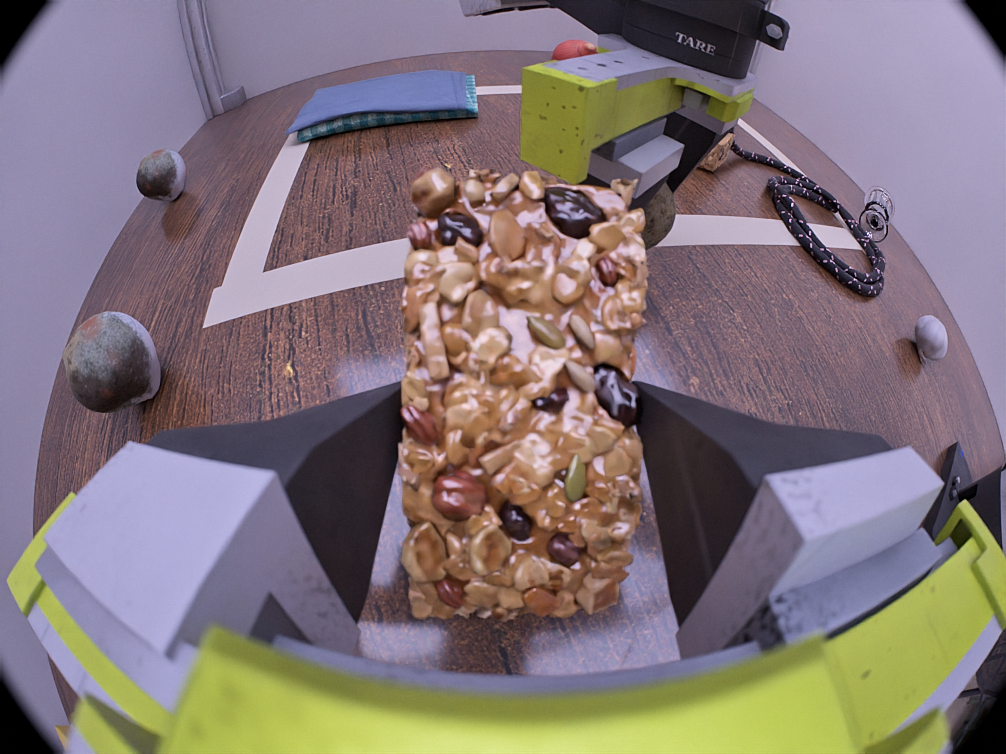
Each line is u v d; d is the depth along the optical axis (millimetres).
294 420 62
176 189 275
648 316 211
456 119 337
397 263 223
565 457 84
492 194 81
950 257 257
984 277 187
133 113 226
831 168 432
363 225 242
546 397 84
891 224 374
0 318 79
